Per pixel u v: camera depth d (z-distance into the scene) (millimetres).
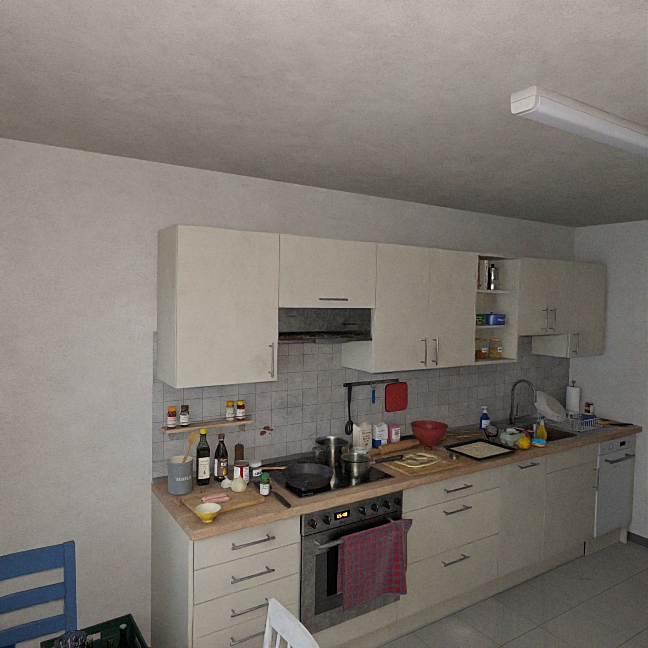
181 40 1291
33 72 1499
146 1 1121
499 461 3045
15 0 1128
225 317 2379
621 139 1793
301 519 2360
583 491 3621
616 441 3795
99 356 2403
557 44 1271
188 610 2094
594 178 2636
